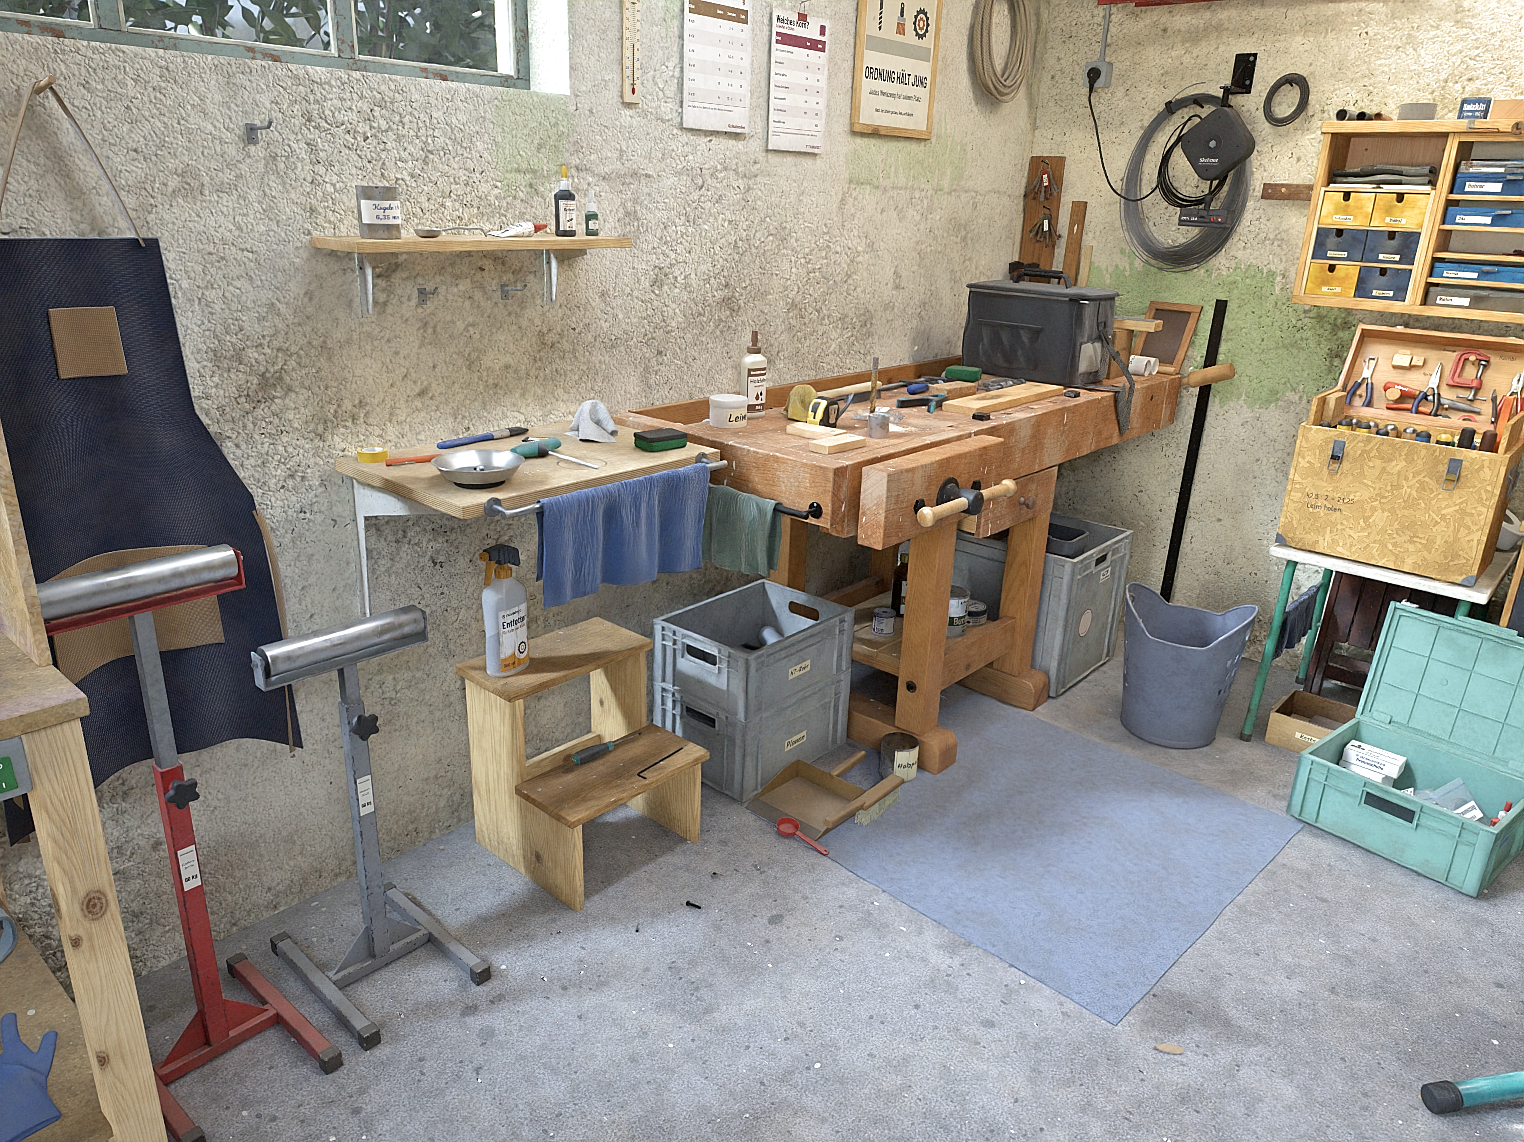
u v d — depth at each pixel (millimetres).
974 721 2860
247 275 1698
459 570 2147
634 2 2099
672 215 2337
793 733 2535
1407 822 2271
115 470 1597
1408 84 2716
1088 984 1914
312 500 1875
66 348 1515
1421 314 2642
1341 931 2086
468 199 1958
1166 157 3128
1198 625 2894
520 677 2077
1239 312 3114
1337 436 2506
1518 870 2301
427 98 1851
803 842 2301
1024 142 3364
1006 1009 1854
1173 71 3078
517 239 1882
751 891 2140
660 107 2237
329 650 1645
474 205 1966
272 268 1725
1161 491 3395
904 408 2515
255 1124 1577
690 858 2239
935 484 2065
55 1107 1208
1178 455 3331
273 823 1977
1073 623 2977
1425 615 2466
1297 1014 1867
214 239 1645
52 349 1503
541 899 2094
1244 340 3122
